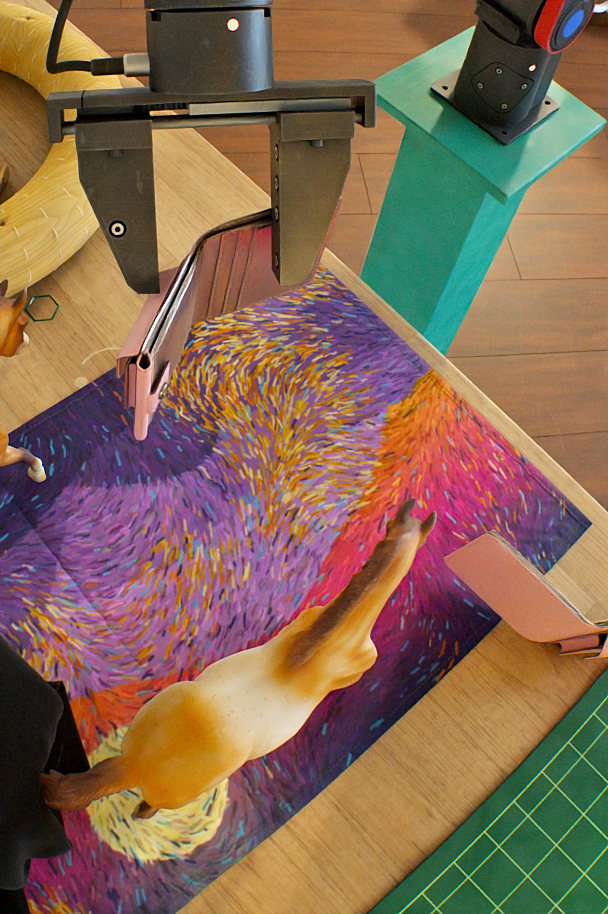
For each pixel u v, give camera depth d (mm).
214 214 696
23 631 494
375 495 556
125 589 513
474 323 1735
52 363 609
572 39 664
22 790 395
